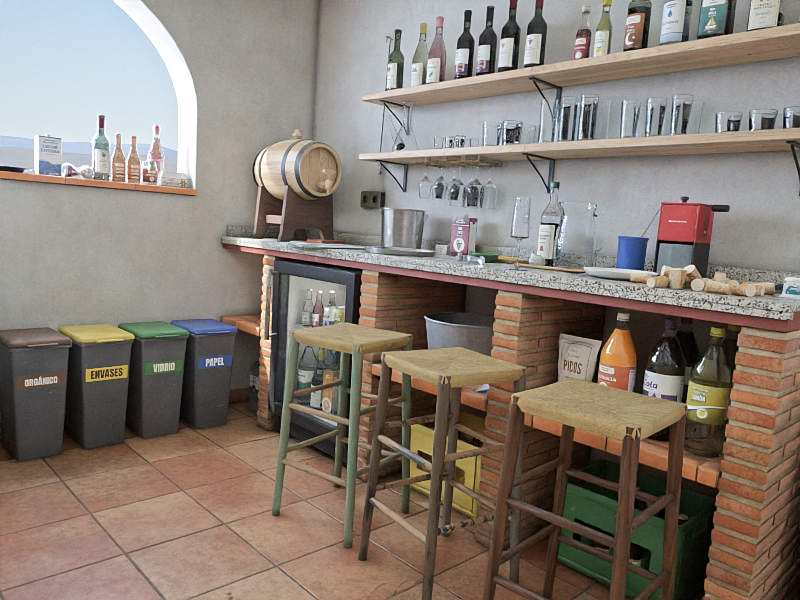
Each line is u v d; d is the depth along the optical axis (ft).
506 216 8.559
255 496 7.633
